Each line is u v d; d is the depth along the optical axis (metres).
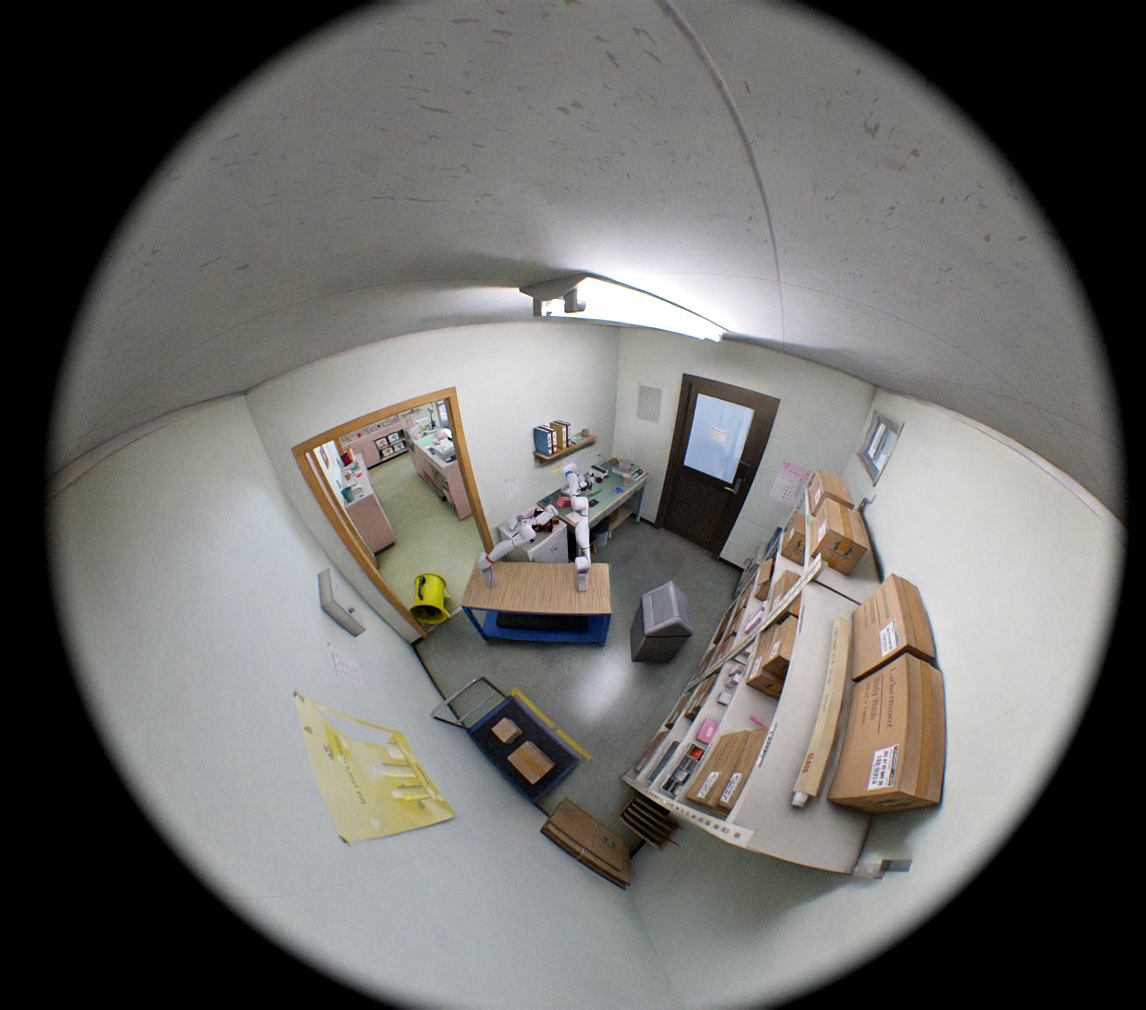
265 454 0.672
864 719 0.257
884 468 0.899
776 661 0.658
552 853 0.495
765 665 0.701
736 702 0.716
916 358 0.196
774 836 0.150
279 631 0.375
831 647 0.500
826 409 1.510
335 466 2.669
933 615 0.289
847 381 1.280
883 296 0.107
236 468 0.404
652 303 0.558
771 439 1.984
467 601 1.748
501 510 2.294
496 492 2.166
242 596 0.278
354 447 4.361
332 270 0.123
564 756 1.238
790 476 1.984
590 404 2.654
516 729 1.245
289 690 0.277
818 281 0.162
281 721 0.186
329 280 0.140
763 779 0.275
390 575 2.616
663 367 2.394
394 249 0.142
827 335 0.415
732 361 1.909
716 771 0.451
